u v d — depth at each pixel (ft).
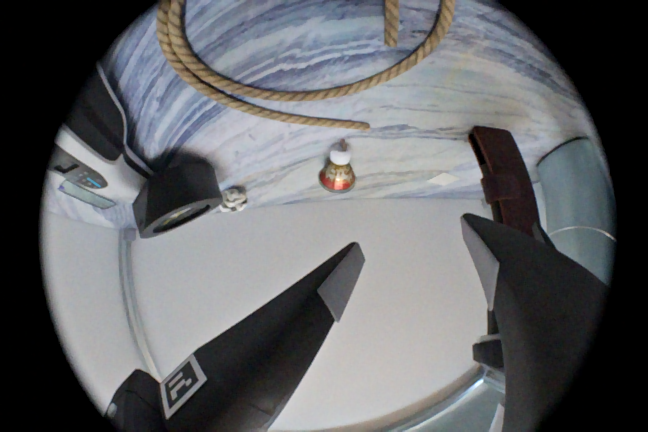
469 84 0.211
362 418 1.012
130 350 0.559
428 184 1.024
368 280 1.200
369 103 0.362
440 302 1.255
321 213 1.217
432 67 0.204
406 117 0.410
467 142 0.489
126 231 0.833
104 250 0.574
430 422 2.576
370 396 1.066
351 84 0.289
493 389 2.342
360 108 0.383
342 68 0.246
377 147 0.592
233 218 1.133
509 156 0.323
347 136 0.517
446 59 0.165
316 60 0.220
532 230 0.282
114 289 0.636
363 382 1.083
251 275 1.102
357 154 0.641
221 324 1.017
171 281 0.990
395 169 0.795
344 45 0.183
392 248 1.253
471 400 2.584
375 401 1.060
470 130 0.407
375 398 1.066
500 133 0.331
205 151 0.439
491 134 0.346
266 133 0.445
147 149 0.285
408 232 1.288
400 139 0.534
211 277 1.056
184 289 1.004
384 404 1.062
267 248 1.140
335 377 1.067
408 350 1.166
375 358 1.126
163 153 0.348
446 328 1.235
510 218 0.326
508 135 0.317
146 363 0.658
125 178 0.215
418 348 1.178
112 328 0.441
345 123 0.426
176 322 0.944
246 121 0.370
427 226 1.321
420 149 0.595
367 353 1.125
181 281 1.008
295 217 1.191
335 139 0.530
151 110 0.173
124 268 0.793
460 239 1.364
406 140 0.538
